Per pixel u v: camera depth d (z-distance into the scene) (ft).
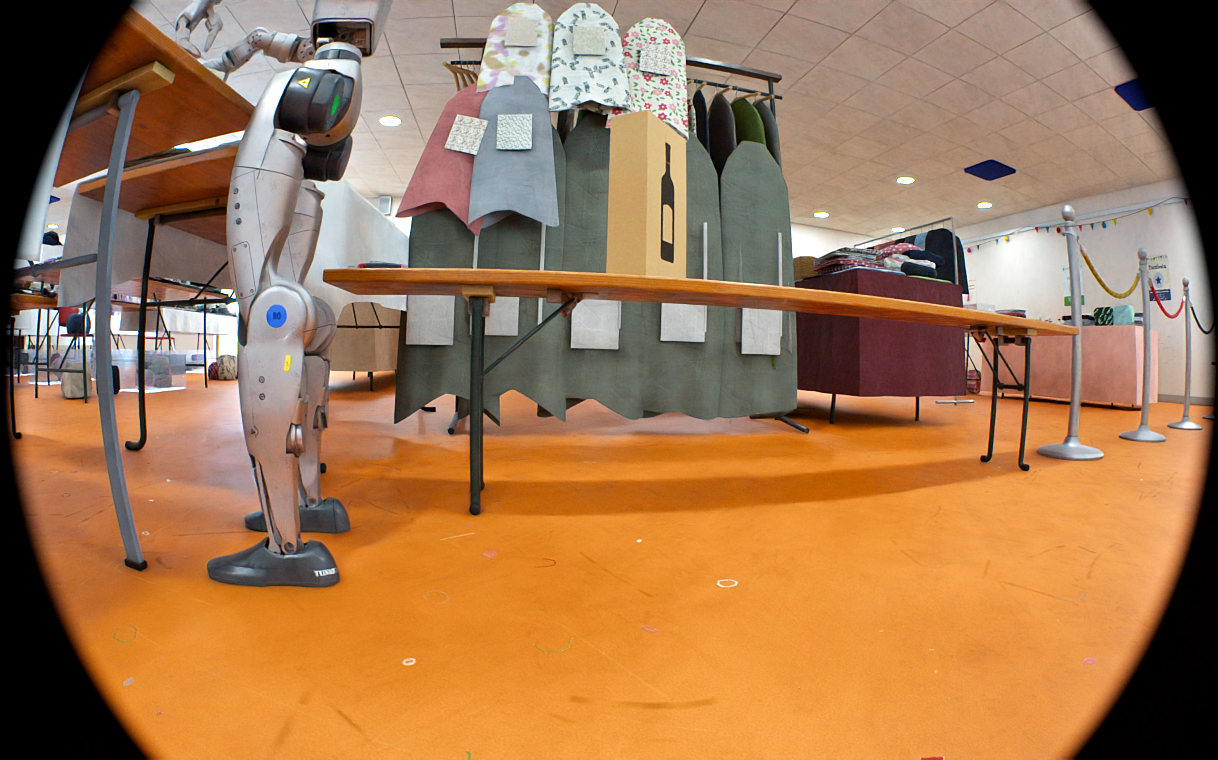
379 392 12.969
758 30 11.583
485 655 1.663
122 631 1.137
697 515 3.533
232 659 1.274
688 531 3.186
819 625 1.877
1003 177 18.060
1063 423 8.063
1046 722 0.898
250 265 1.852
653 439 6.949
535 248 6.776
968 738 0.979
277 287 1.903
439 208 6.474
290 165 1.882
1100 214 16.220
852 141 18.032
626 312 7.051
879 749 1.053
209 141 15.994
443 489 3.964
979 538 2.640
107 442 1.616
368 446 5.515
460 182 6.313
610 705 1.405
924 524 3.052
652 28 6.705
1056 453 4.783
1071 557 2.040
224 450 4.480
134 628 1.194
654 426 8.280
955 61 10.777
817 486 4.303
